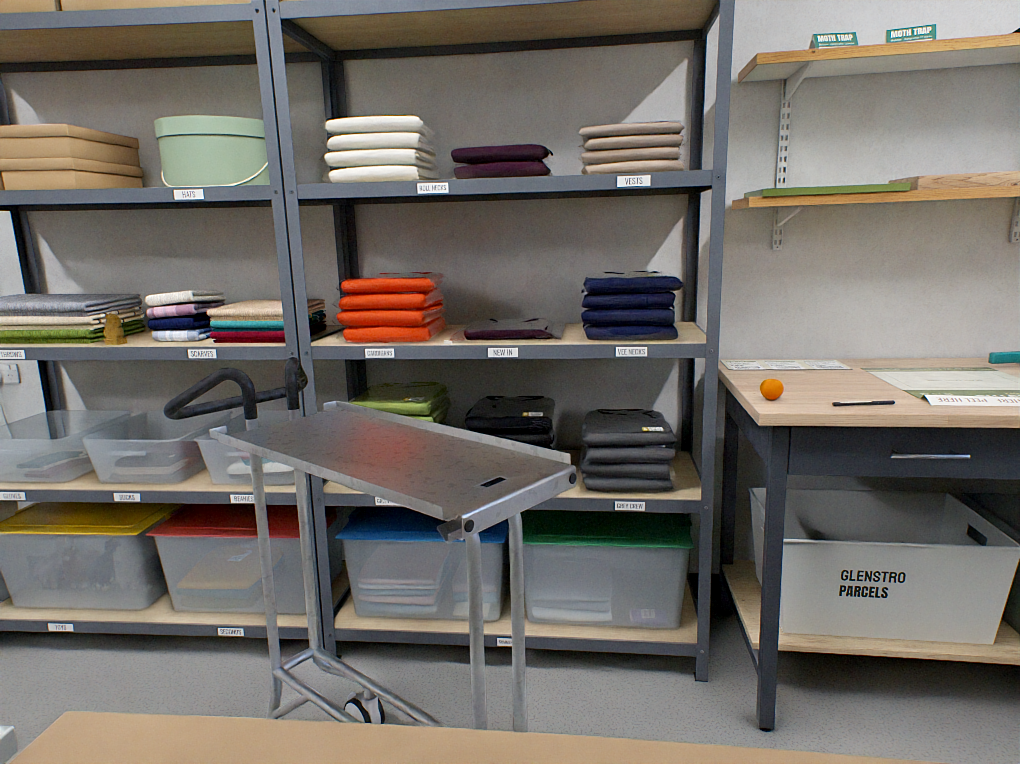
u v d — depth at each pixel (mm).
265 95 1942
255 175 2116
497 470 1332
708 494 2035
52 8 2002
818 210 2307
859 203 2230
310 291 2562
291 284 2046
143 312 2499
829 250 2329
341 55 2346
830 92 2232
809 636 2050
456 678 2204
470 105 2362
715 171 1849
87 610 2446
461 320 2520
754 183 2312
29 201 2087
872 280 2334
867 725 1971
